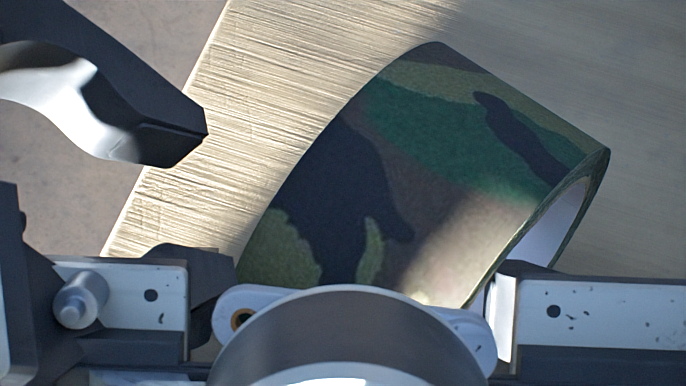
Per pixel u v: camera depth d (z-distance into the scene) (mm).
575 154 355
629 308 287
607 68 500
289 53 492
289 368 221
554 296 287
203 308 330
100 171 1496
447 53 377
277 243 349
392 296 261
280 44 494
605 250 459
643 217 467
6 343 259
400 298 261
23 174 1486
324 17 502
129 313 290
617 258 457
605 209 467
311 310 250
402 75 359
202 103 477
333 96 483
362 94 353
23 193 1473
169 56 1588
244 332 258
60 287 287
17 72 328
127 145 341
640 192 472
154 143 343
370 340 232
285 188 348
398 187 342
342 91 485
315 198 345
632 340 289
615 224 464
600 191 471
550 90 493
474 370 252
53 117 342
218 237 449
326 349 226
